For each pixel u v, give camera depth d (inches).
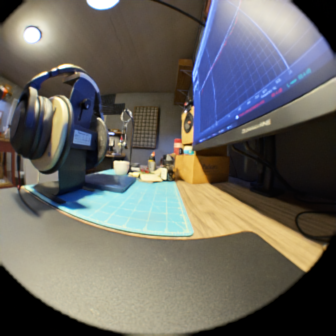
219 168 15.68
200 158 15.16
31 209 3.01
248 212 5.23
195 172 14.84
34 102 3.48
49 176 45.68
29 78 52.58
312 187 3.62
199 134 12.68
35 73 50.56
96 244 2.75
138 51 54.80
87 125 8.63
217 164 15.66
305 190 4.44
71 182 6.75
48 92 86.31
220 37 5.44
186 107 20.49
